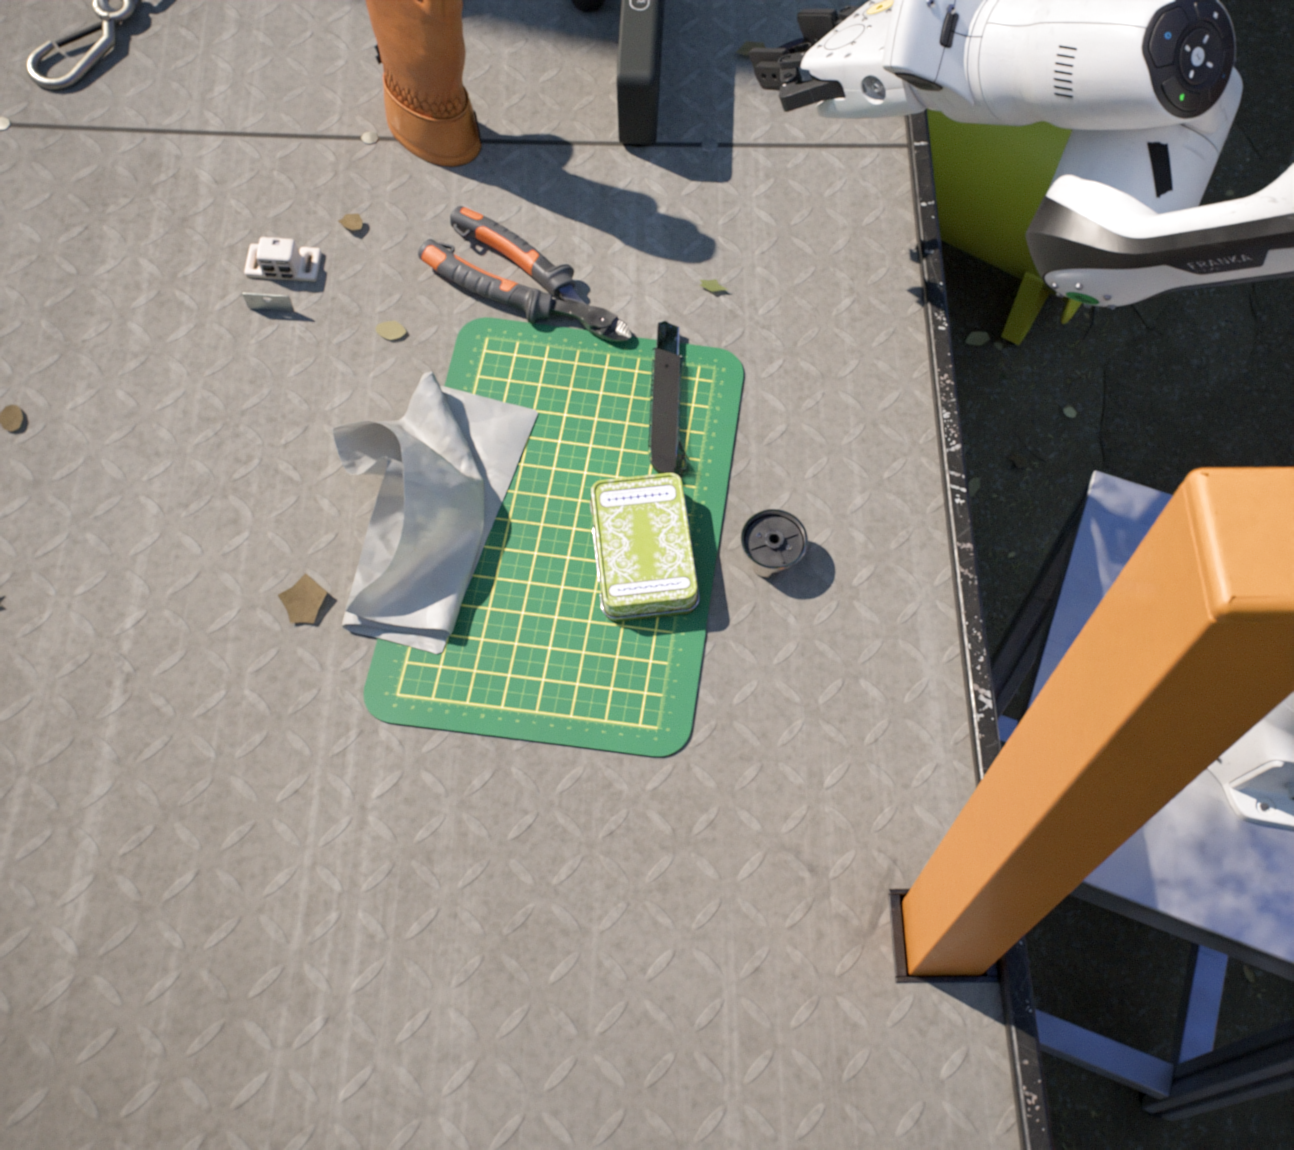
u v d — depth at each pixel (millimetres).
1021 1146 943
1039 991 1943
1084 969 1959
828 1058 964
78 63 1305
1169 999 1948
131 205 1253
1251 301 2475
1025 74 920
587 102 1333
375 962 979
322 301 1219
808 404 1195
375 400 1178
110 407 1163
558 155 1303
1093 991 1947
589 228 1268
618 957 987
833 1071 961
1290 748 1176
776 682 1082
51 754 1035
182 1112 936
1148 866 1222
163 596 1092
